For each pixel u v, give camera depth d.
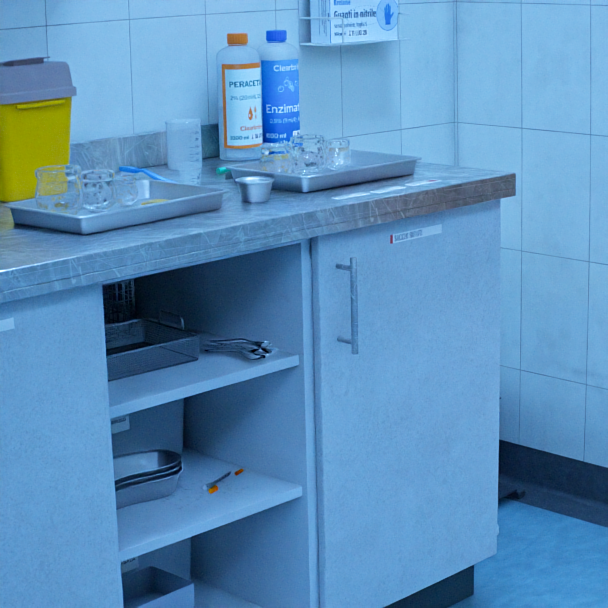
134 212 2.263
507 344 3.606
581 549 3.235
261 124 2.995
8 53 2.664
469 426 2.813
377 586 2.694
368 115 3.373
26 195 2.554
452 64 3.556
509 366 3.615
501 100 3.476
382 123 3.411
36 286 2.012
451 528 2.825
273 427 2.581
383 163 2.659
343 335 2.520
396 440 2.664
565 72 3.325
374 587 2.688
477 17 3.478
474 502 2.864
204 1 2.975
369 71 3.353
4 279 1.972
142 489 2.474
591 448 3.474
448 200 2.609
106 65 2.828
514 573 3.122
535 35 3.365
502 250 3.562
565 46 3.310
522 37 3.393
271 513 2.630
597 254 3.359
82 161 2.806
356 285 2.459
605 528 3.349
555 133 3.380
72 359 2.119
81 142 2.798
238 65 2.925
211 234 2.225
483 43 3.481
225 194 2.555
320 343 2.484
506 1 3.406
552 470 3.574
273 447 2.591
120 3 2.826
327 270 2.467
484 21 3.465
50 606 2.158
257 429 2.613
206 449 2.732
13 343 2.041
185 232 2.206
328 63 3.256
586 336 3.425
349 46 3.294
